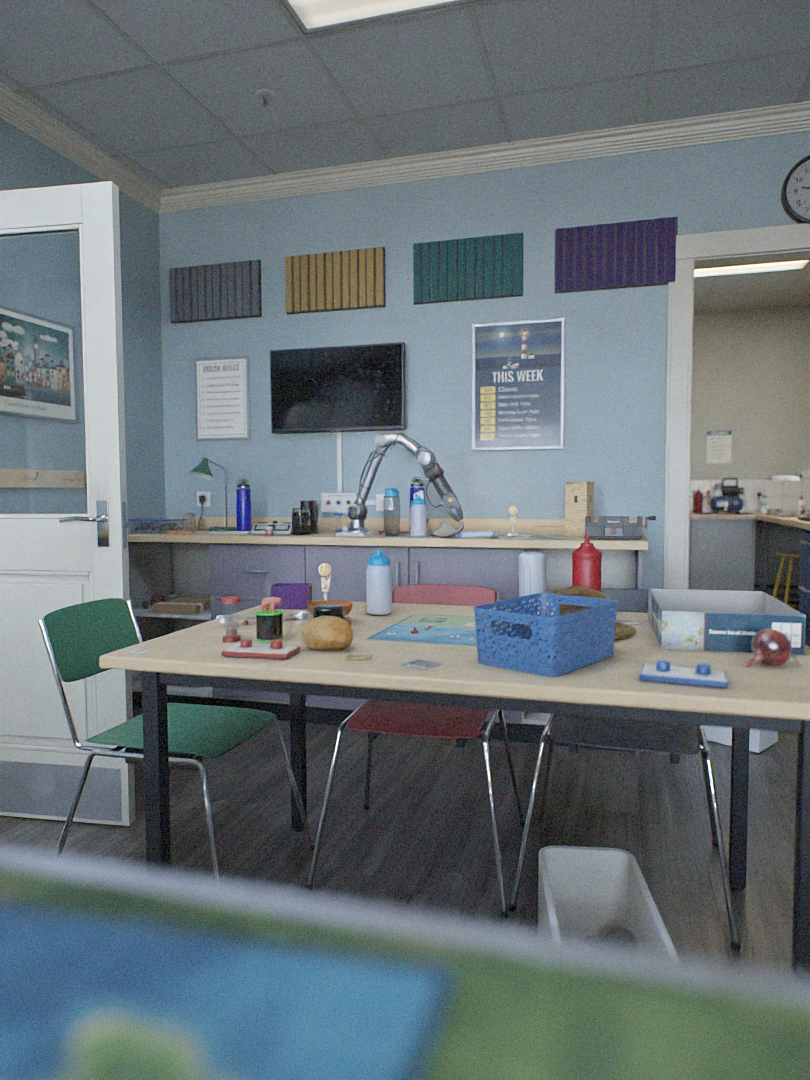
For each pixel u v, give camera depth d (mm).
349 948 324
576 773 2886
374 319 3798
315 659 1555
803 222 3201
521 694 1346
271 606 1759
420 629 1877
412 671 1446
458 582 3218
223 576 3541
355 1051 259
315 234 3861
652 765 2967
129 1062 257
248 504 3804
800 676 1393
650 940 1492
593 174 3458
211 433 4083
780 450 6688
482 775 2870
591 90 3034
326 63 2835
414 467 3785
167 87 2997
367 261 3750
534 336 3563
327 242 3845
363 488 3435
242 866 2178
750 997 292
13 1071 253
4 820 2493
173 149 3536
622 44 2723
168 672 1557
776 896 2004
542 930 1622
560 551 3585
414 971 301
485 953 320
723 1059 260
